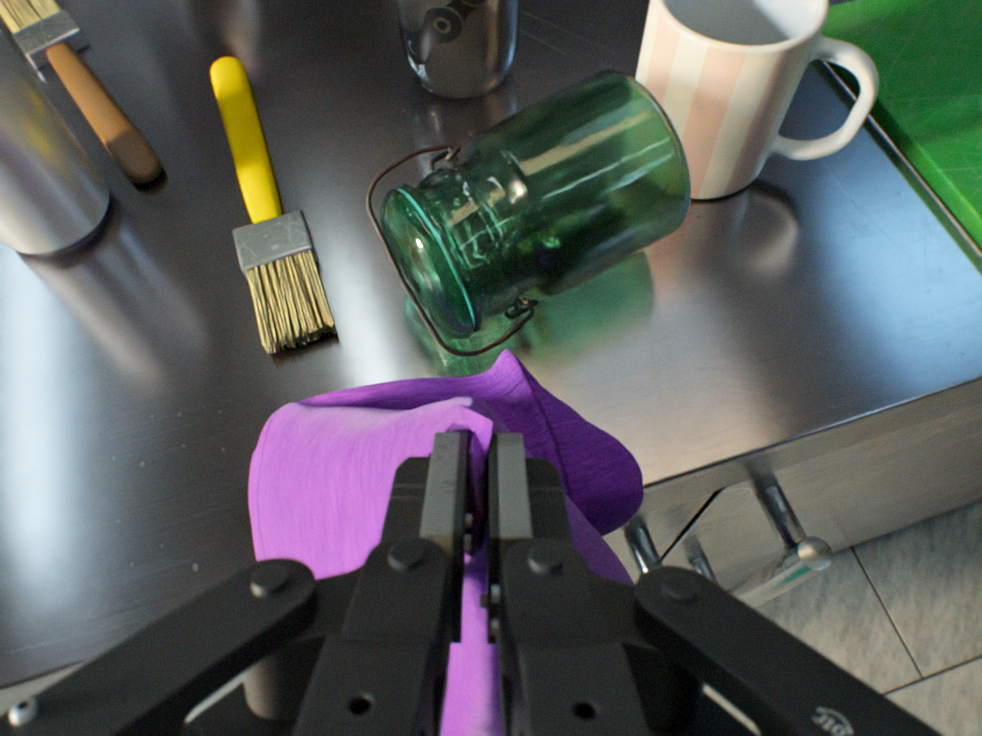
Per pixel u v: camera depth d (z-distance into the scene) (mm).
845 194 402
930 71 428
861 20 452
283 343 362
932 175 398
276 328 362
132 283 392
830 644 1088
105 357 370
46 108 352
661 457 333
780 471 442
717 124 353
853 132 363
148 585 315
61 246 393
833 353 355
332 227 404
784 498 469
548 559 102
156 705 79
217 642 88
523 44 470
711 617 93
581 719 73
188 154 435
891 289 371
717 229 393
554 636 90
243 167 413
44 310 386
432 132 436
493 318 372
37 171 355
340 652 80
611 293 376
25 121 338
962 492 877
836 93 439
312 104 451
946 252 381
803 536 457
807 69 449
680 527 500
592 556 220
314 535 214
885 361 352
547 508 125
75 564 320
